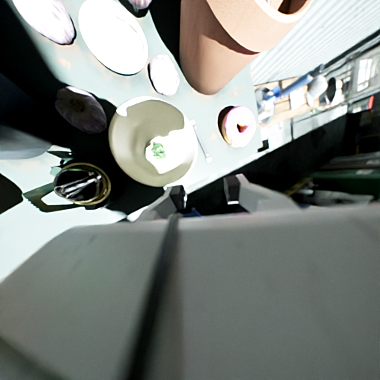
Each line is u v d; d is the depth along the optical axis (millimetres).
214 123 249
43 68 138
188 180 252
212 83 189
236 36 110
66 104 120
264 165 1534
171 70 163
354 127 2341
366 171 1538
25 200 156
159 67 156
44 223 169
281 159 1659
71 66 147
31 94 138
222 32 114
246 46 118
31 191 120
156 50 181
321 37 573
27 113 113
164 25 178
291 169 1820
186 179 250
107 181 165
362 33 696
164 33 180
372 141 2220
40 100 142
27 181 153
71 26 129
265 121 804
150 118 171
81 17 128
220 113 250
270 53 531
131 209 217
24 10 108
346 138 2474
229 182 68
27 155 135
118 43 155
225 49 129
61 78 146
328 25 504
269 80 858
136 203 219
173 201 79
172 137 202
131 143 174
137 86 181
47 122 139
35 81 137
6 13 118
